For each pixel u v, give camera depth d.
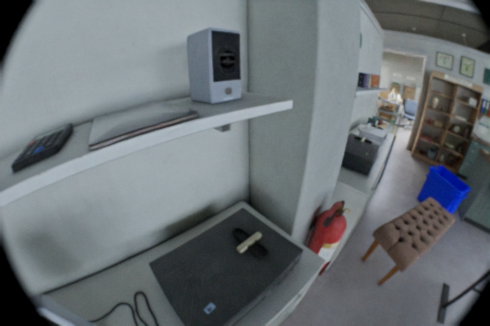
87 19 0.214
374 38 1.583
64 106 0.252
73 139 0.205
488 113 1.374
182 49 0.412
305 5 0.345
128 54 0.322
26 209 0.204
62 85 0.233
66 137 0.200
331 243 0.706
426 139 2.601
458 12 1.276
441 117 2.390
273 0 0.400
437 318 0.498
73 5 0.171
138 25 0.307
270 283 0.374
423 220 1.015
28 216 0.209
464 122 1.971
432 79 2.309
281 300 0.398
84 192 0.338
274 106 0.360
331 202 0.994
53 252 0.270
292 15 0.383
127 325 0.270
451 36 2.421
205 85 0.341
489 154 1.025
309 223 0.791
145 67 0.365
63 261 0.296
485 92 1.391
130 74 0.346
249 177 0.800
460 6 0.694
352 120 1.660
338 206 0.634
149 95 0.401
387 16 3.262
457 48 1.603
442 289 0.689
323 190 0.745
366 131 1.423
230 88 0.364
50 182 0.124
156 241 0.555
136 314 0.310
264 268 0.415
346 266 1.201
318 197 0.729
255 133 0.661
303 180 0.559
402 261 0.787
